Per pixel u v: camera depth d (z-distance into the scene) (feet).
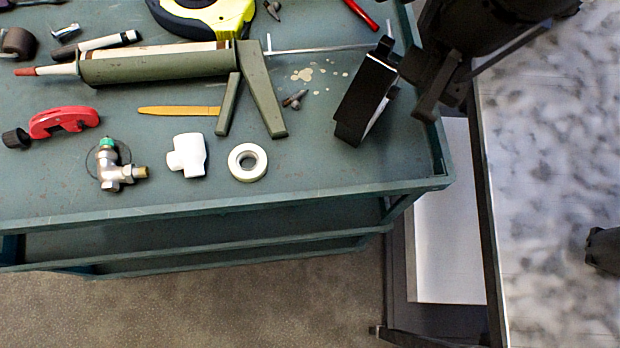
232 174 1.792
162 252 2.669
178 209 1.611
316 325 4.109
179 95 1.920
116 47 2.001
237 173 1.728
